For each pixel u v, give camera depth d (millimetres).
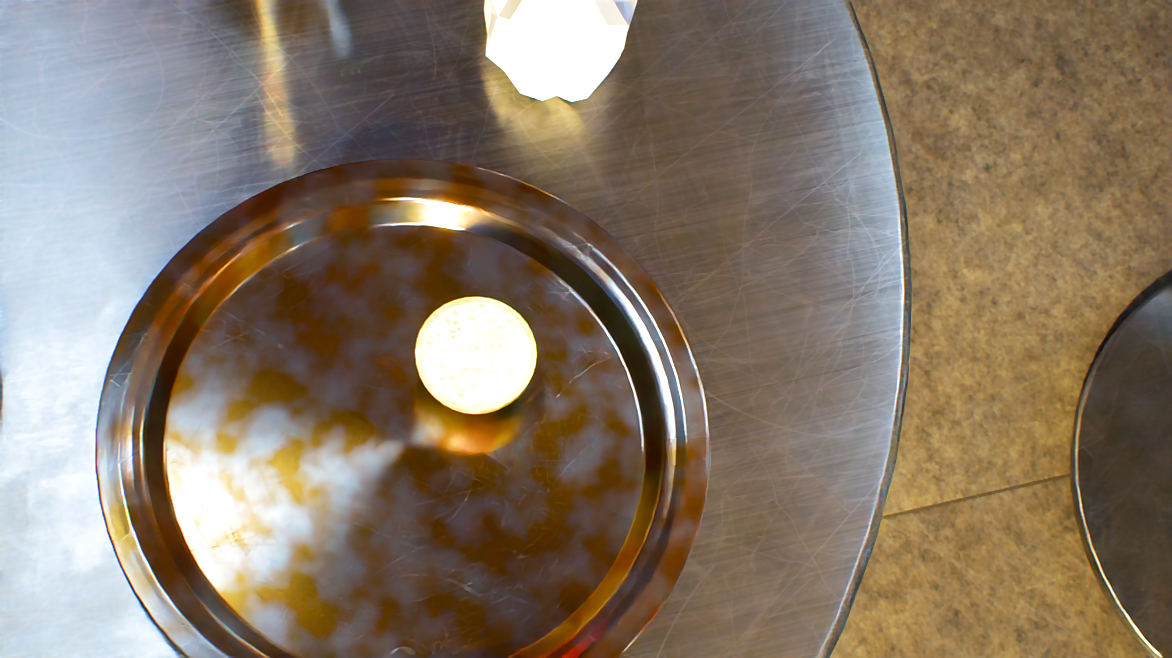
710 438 774
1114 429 1843
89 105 802
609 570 752
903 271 806
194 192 793
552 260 790
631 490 764
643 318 778
